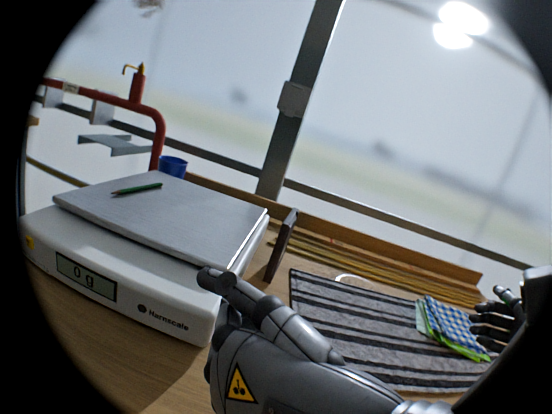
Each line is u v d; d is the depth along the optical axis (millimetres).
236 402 107
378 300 476
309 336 120
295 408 94
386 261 670
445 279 675
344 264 592
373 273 596
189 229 349
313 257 562
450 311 481
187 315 242
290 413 94
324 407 91
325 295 438
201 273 167
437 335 406
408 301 508
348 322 386
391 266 673
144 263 275
